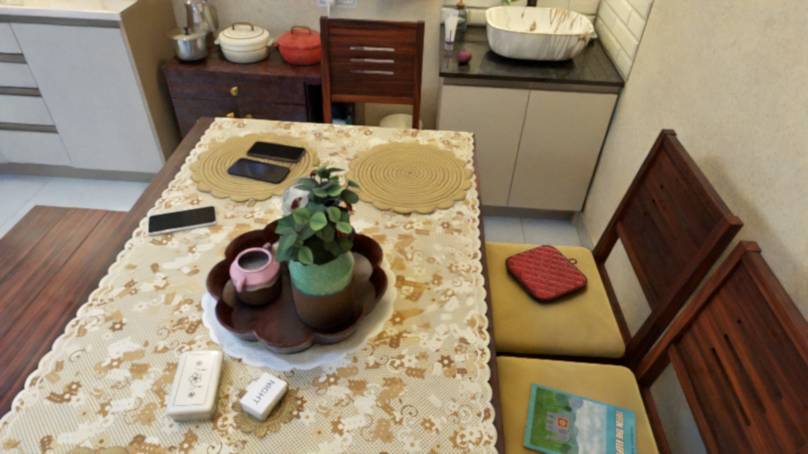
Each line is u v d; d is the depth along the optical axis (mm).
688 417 1407
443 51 2164
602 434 1133
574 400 1196
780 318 901
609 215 2080
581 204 2381
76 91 2275
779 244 1099
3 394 877
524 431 1140
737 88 1282
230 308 1013
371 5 2403
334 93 2148
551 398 1198
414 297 1079
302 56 2284
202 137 1550
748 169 1219
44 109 2344
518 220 2505
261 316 1015
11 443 811
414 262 1160
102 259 1136
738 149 1262
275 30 2505
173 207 1285
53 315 1011
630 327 1814
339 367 940
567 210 2475
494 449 830
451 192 1361
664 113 1662
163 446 816
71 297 1049
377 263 1096
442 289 1100
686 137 1514
